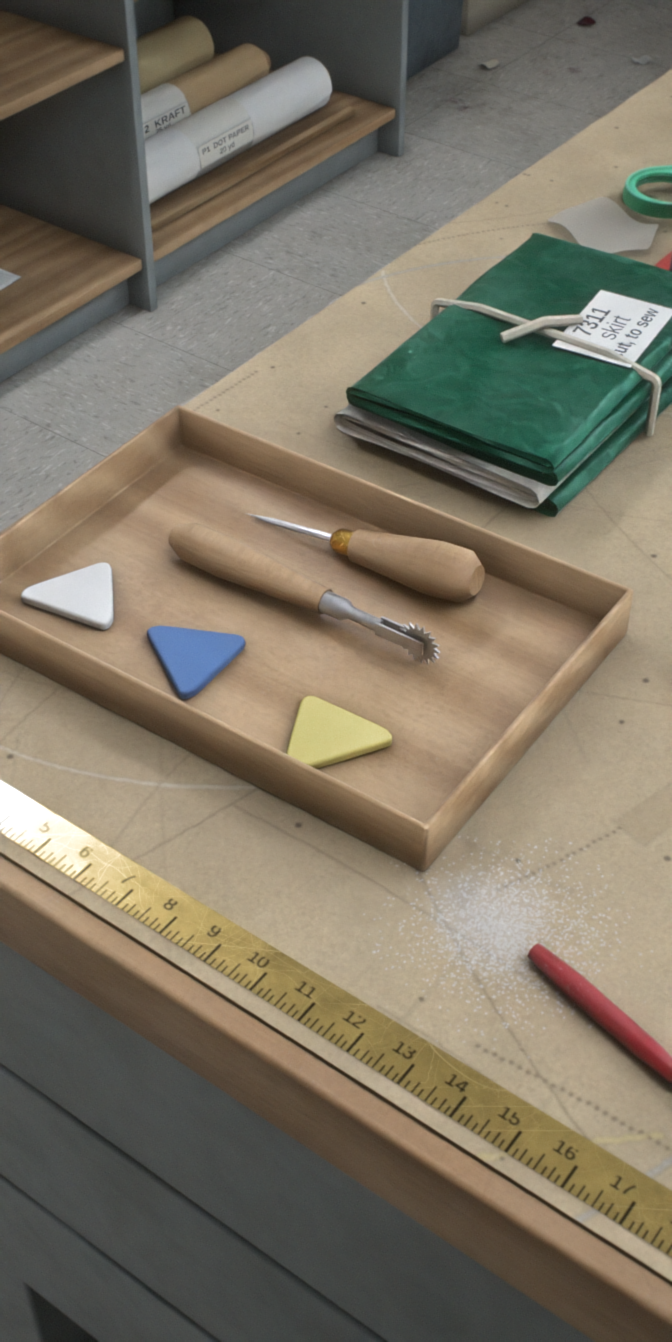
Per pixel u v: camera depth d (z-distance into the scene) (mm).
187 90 3094
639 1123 645
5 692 828
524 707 814
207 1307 893
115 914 722
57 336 2747
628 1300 596
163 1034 716
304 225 3077
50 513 900
